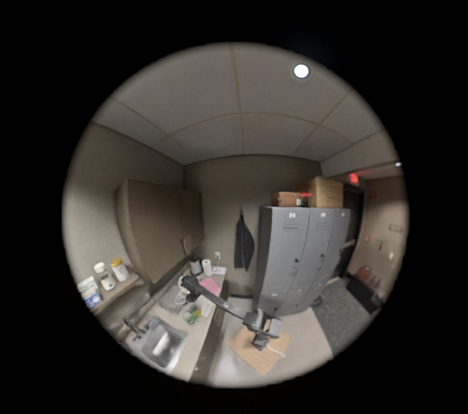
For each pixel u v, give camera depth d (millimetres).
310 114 209
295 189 853
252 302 1089
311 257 502
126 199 223
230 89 161
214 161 931
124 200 225
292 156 791
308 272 522
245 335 275
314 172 773
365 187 542
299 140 491
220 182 961
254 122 398
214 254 1115
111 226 223
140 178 432
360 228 669
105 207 182
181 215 650
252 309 946
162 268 393
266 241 638
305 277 532
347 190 739
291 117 290
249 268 1078
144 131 254
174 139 466
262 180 895
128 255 308
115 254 220
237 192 953
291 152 709
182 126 363
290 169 825
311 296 556
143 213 316
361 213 653
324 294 765
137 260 276
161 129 316
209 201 1012
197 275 889
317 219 460
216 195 990
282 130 432
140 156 376
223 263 1120
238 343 213
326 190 475
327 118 168
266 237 644
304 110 201
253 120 381
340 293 568
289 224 497
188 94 148
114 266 150
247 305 1036
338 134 227
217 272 987
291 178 841
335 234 443
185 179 1015
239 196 957
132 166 335
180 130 397
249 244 1012
